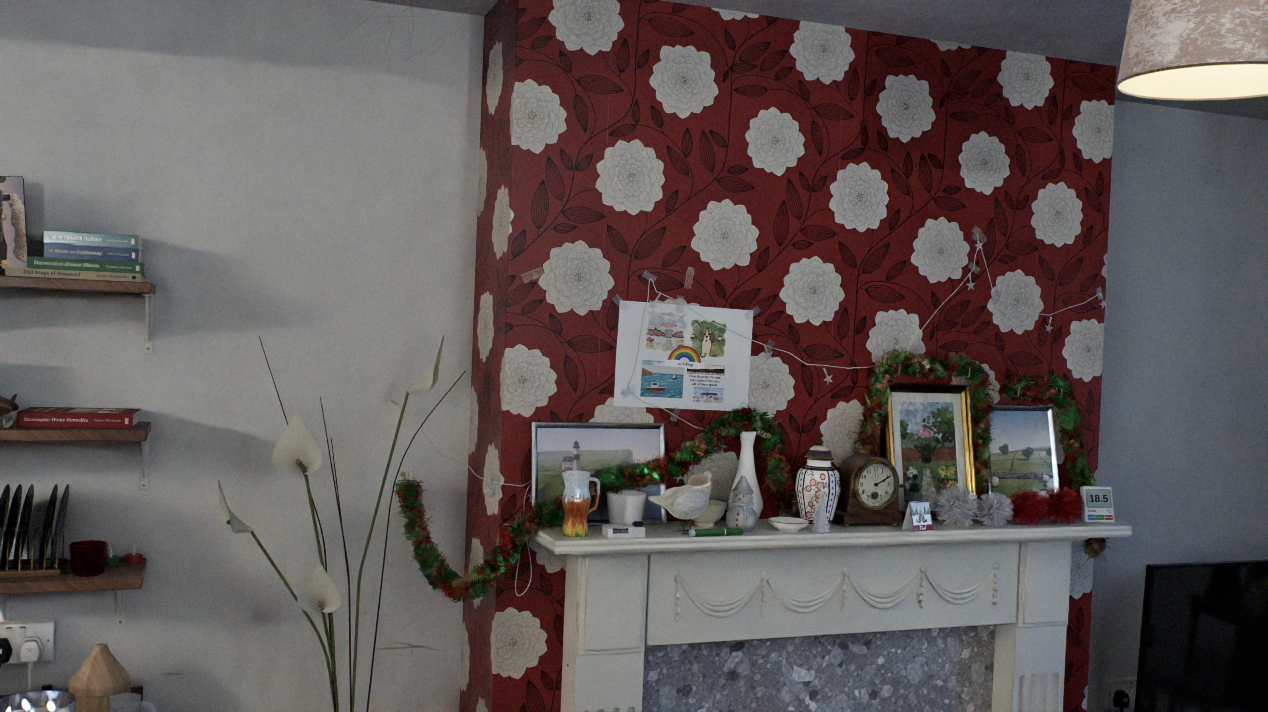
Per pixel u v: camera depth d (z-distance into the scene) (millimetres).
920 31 2763
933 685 2866
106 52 2497
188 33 2552
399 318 2729
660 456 2597
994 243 2913
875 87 2782
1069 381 2947
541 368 2517
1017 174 2931
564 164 2521
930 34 2786
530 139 2494
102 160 2501
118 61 2506
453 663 2798
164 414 2559
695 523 2580
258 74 2605
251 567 2631
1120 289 3461
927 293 2850
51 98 2463
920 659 2851
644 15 2574
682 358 2629
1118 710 3506
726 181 2655
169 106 2543
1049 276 2975
